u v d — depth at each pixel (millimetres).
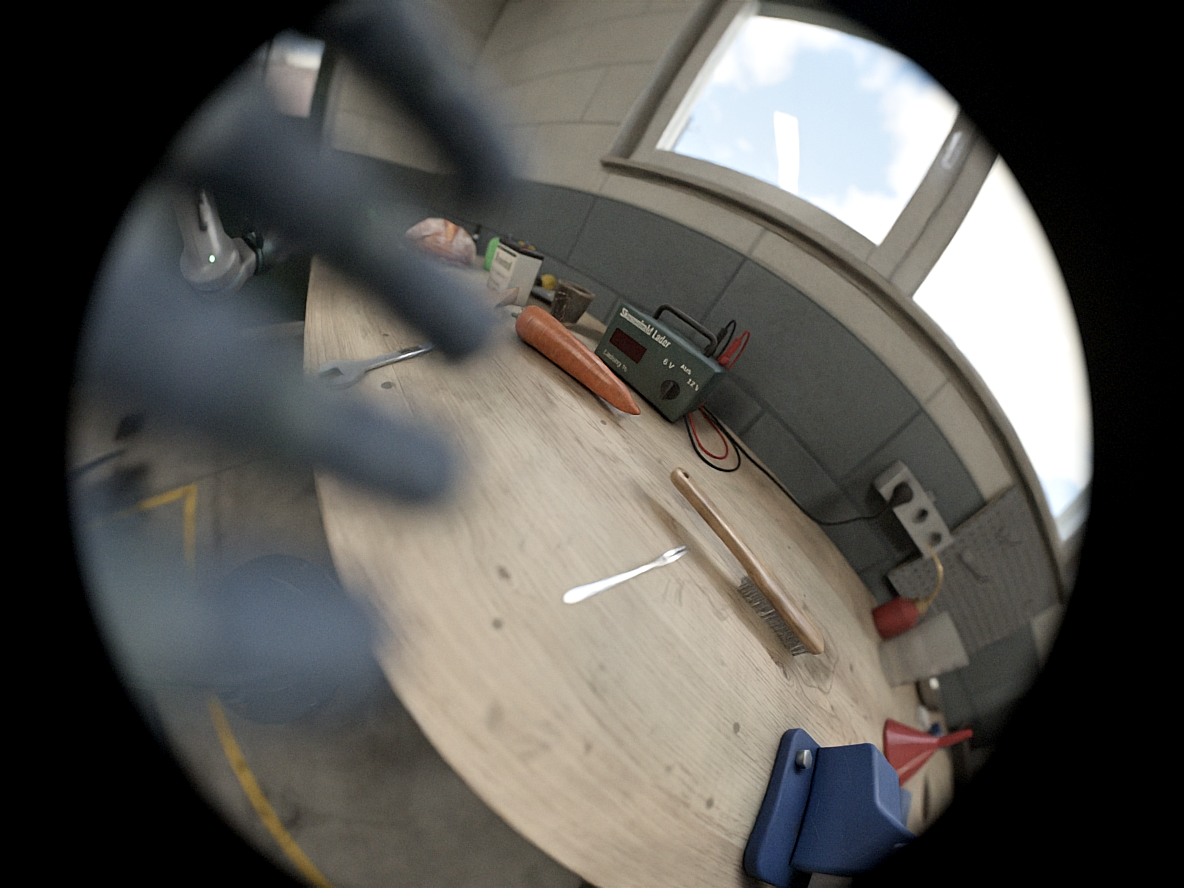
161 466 354
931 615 250
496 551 158
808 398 431
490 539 162
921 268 217
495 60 513
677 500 280
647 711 117
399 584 116
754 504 365
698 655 157
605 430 312
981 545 173
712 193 398
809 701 147
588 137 507
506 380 295
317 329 208
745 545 217
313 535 679
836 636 229
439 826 270
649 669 138
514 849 275
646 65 297
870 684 182
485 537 161
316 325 211
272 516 618
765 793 79
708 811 70
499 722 90
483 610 129
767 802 70
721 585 217
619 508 233
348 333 228
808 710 139
